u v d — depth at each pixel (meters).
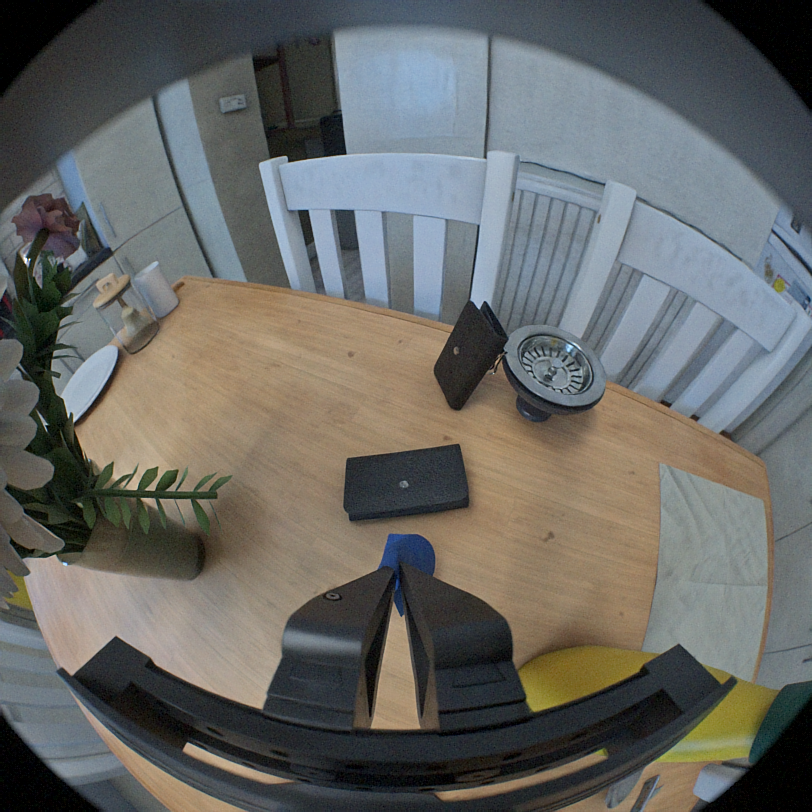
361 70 0.432
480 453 0.295
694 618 0.143
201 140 0.736
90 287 0.766
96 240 0.742
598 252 0.267
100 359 0.436
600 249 0.263
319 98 1.334
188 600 0.200
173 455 0.302
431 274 0.407
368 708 0.052
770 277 0.318
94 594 0.174
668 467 0.259
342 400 0.343
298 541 0.246
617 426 0.302
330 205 0.378
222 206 1.057
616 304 0.651
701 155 0.243
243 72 0.626
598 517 0.241
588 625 0.178
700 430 0.287
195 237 1.287
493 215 0.281
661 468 0.260
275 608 0.206
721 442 0.269
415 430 0.315
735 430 0.781
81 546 0.104
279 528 0.253
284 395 0.352
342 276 0.496
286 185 0.372
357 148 0.660
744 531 0.178
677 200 0.385
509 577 0.218
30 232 0.051
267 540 0.246
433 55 0.355
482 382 0.351
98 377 0.403
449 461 0.253
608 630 0.170
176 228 1.097
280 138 1.314
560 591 0.204
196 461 0.298
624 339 0.346
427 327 0.417
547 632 0.182
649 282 0.265
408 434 0.312
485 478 0.278
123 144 0.530
